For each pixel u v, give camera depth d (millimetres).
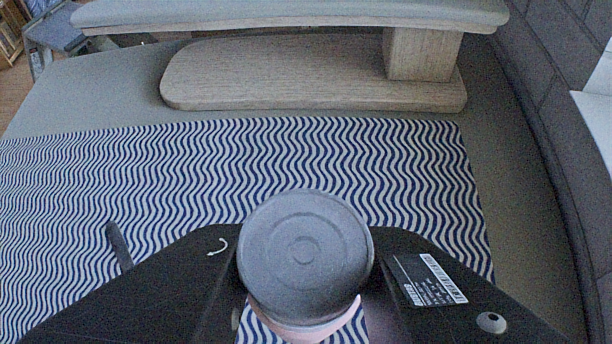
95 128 450
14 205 397
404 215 321
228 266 83
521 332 52
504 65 421
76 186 396
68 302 316
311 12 311
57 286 326
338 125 391
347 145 374
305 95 399
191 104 425
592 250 248
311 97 396
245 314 291
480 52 435
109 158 413
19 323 308
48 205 387
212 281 75
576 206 278
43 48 1027
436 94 376
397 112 391
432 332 56
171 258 86
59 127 466
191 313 64
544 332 51
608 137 226
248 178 368
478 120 371
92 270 332
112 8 366
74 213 375
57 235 361
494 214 307
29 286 330
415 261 80
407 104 379
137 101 466
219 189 365
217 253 88
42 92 528
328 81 408
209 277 77
